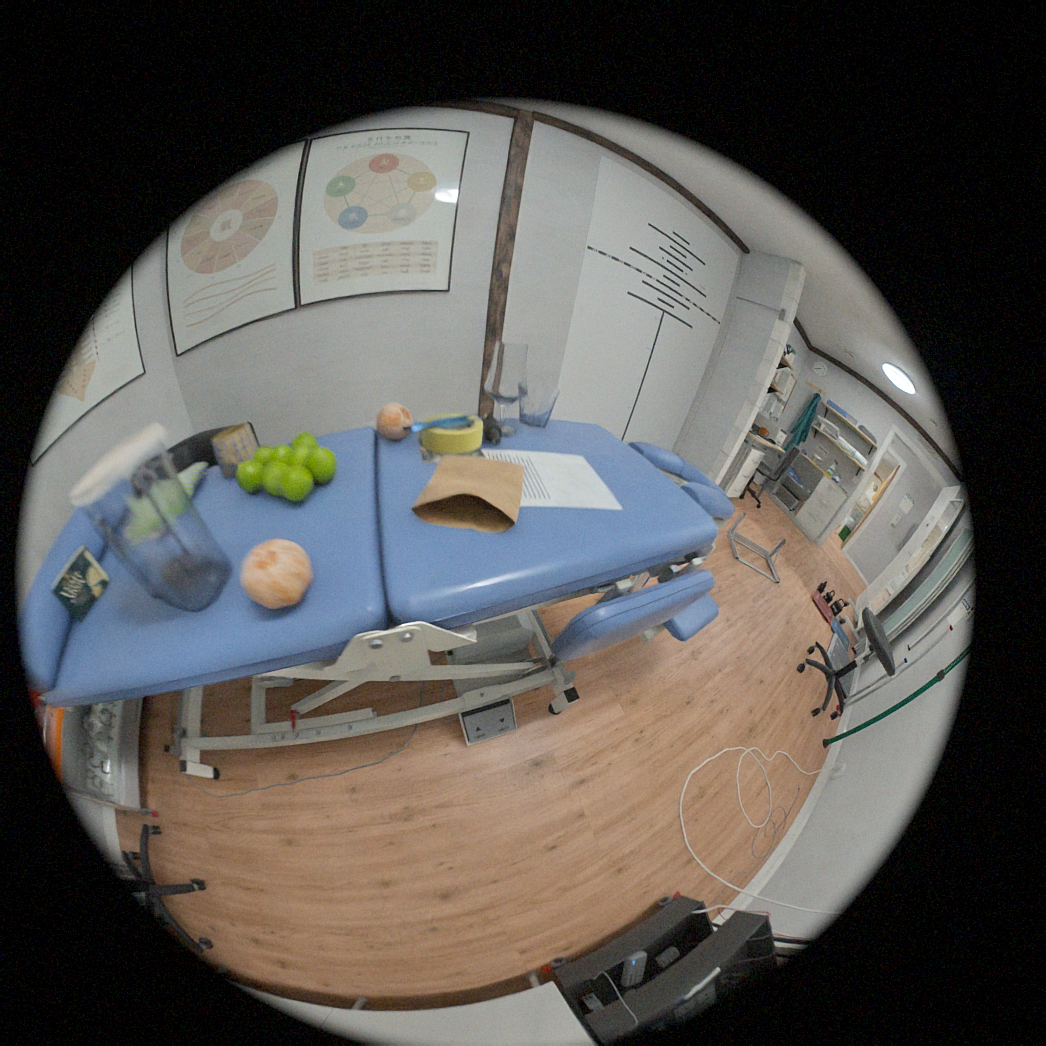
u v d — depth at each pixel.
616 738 0.799
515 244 0.735
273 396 0.965
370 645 0.225
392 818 0.584
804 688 0.903
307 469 0.312
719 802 0.613
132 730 0.353
